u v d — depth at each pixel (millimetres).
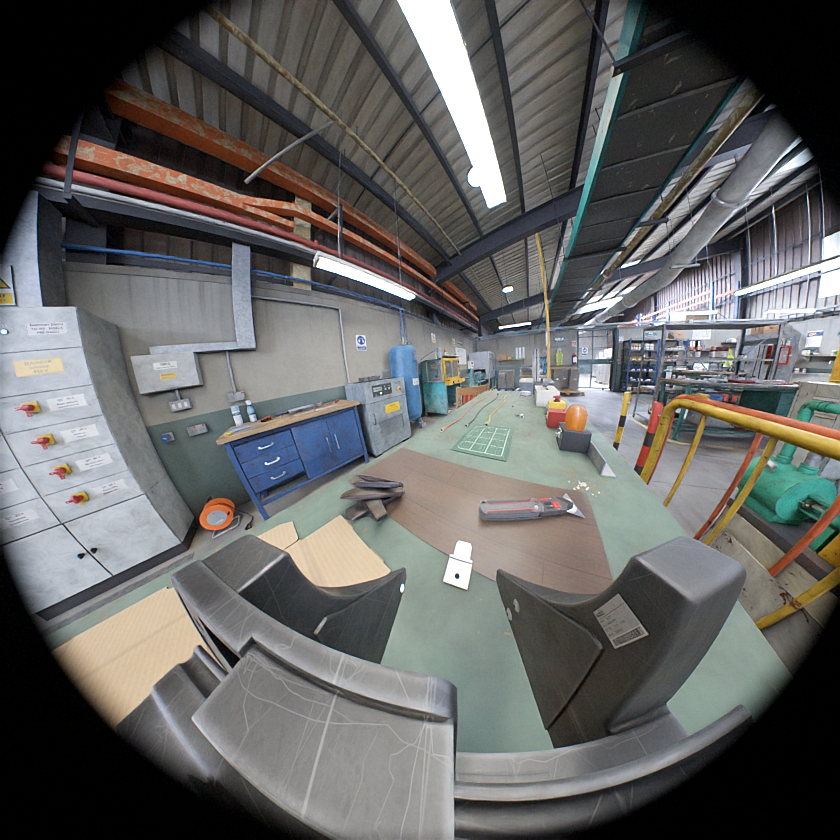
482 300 5515
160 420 546
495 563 151
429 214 1905
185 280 565
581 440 330
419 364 3475
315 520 228
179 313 587
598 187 549
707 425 853
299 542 178
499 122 752
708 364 1892
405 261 3121
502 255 3422
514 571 136
